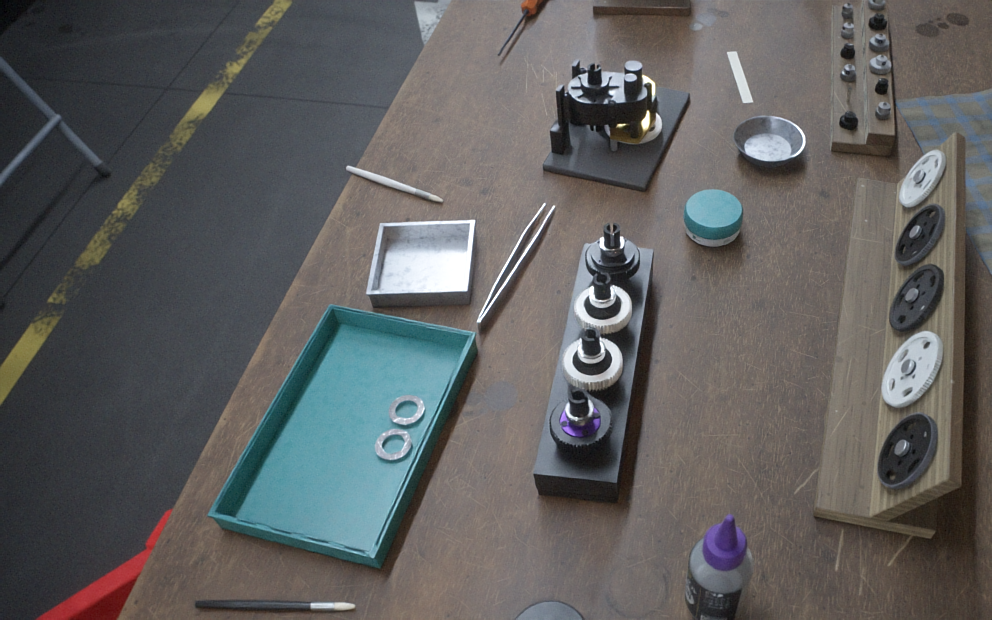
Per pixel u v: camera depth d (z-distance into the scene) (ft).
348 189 2.021
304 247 5.387
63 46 6.718
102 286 5.203
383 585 1.458
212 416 4.654
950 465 1.366
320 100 6.251
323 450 1.603
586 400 1.437
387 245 1.911
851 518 1.513
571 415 1.455
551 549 1.499
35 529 4.250
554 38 2.377
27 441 4.553
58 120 5.390
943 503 1.553
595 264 1.696
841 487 1.534
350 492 1.552
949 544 1.506
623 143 2.086
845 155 2.097
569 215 1.970
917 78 2.284
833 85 2.213
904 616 1.431
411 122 2.164
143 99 6.287
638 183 2.004
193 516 1.528
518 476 1.581
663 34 2.390
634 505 1.549
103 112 6.204
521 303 1.819
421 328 1.723
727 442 1.625
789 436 1.633
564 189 2.020
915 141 2.131
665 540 1.510
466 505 1.547
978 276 1.871
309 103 6.232
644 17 2.439
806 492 1.565
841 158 2.091
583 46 2.355
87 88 6.380
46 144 6.000
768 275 1.867
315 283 1.850
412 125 2.157
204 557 1.483
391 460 1.583
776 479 1.580
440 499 1.553
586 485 1.506
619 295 1.652
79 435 4.578
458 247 1.907
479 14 2.448
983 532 1.519
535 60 2.316
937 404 1.465
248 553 1.489
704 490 1.567
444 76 2.276
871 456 1.570
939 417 1.444
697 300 1.825
